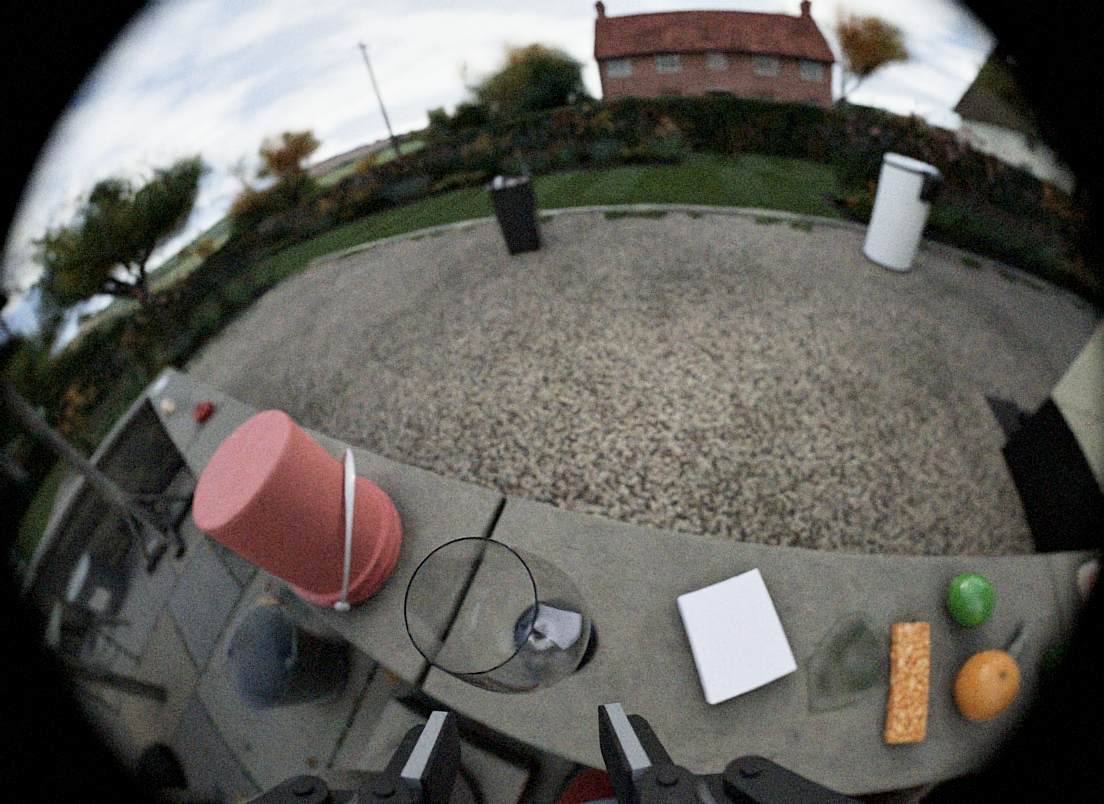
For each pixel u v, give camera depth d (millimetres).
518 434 1071
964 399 729
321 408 1404
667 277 1617
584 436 1017
